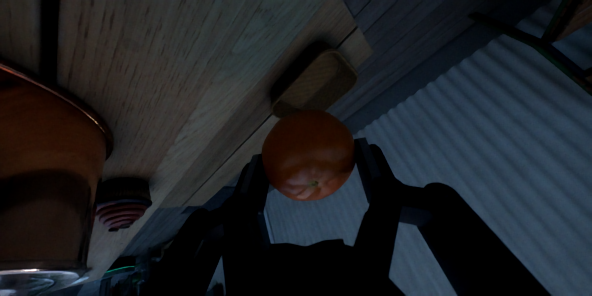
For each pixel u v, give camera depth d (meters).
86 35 0.120
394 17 1.004
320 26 0.462
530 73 1.036
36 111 0.123
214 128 0.232
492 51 1.161
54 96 0.136
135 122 0.188
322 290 0.061
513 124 1.045
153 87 0.163
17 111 0.114
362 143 0.113
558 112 0.949
